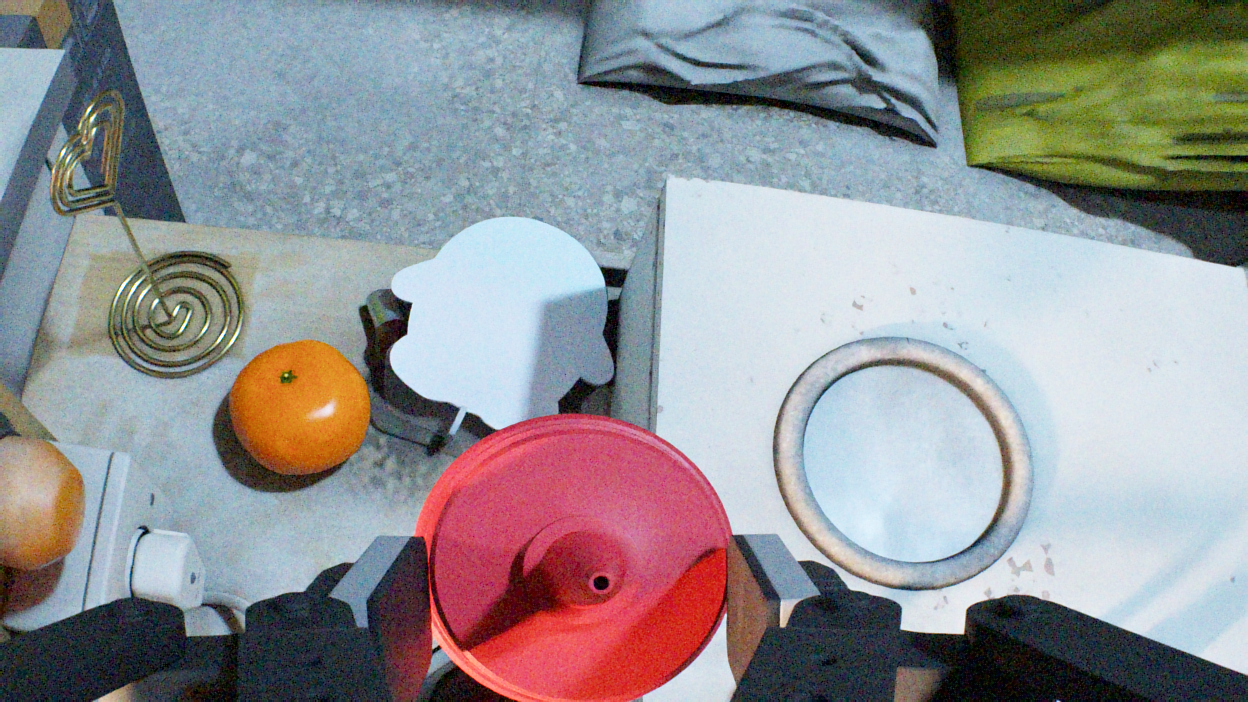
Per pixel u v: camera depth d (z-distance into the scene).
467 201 1.477
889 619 0.109
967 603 0.399
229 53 1.533
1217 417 0.459
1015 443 0.429
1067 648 0.095
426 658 0.151
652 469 0.160
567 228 1.483
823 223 0.468
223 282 0.549
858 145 1.636
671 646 0.155
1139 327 0.474
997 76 1.669
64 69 0.559
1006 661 0.100
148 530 0.426
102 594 0.367
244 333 0.538
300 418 0.472
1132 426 0.448
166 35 1.532
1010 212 1.631
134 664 0.097
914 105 1.599
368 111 1.521
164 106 1.472
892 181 1.615
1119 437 0.444
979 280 0.469
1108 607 0.406
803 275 0.454
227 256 0.556
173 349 0.525
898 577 0.394
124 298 0.535
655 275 0.463
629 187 1.530
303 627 0.106
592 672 0.154
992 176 1.658
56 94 0.555
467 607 0.154
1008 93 1.650
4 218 0.513
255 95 1.504
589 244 1.477
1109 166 1.565
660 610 0.156
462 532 0.156
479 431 0.536
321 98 1.519
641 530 0.158
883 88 1.582
